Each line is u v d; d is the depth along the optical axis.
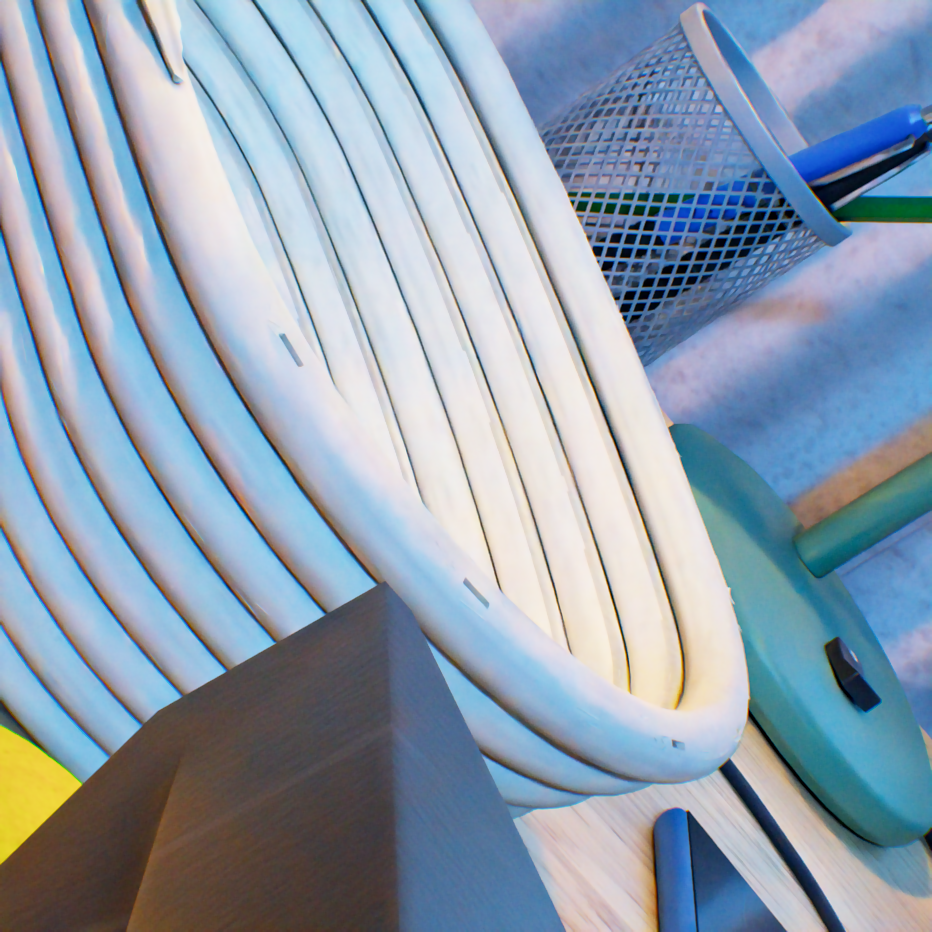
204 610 0.292
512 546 0.406
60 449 0.300
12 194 0.318
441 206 0.457
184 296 0.287
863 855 0.686
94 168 0.302
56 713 0.315
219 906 0.051
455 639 0.283
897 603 0.892
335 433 0.276
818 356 0.823
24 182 0.318
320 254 0.459
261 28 0.470
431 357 0.440
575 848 0.481
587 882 0.476
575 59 0.770
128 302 0.295
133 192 0.296
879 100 0.780
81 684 0.309
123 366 0.291
